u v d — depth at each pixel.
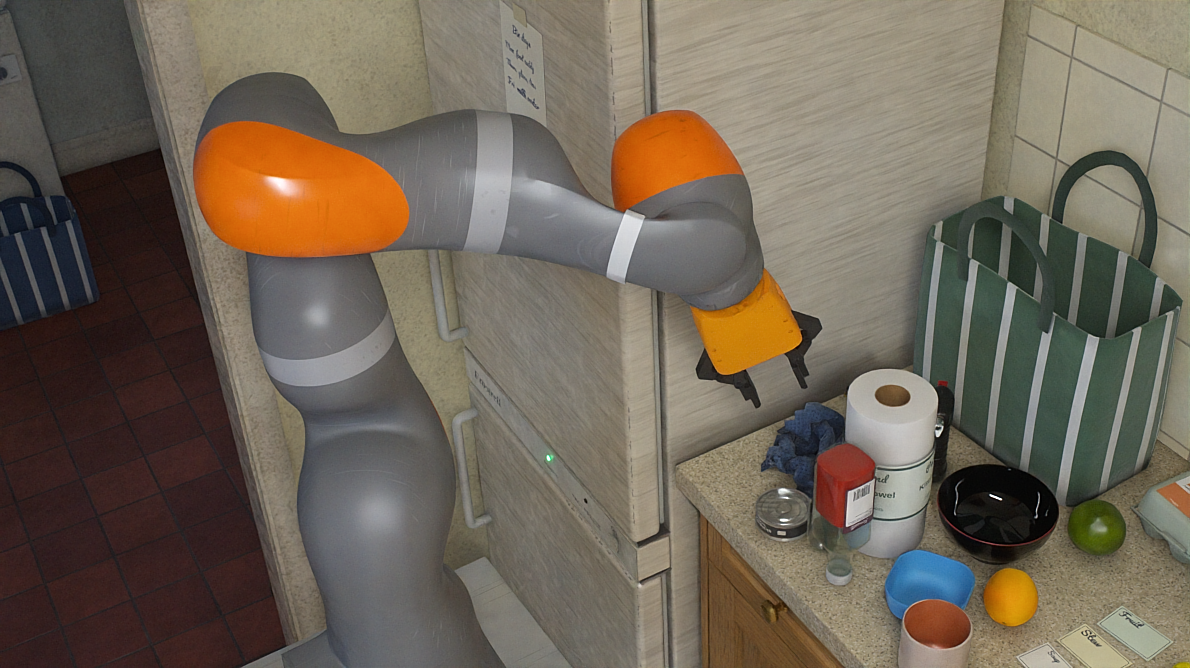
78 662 3.029
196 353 3.883
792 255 2.021
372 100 2.326
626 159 1.410
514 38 1.934
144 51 2.137
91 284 4.070
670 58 1.748
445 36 2.160
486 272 2.344
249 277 1.449
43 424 3.673
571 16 1.761
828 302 2.107
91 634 3.091
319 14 2.208
